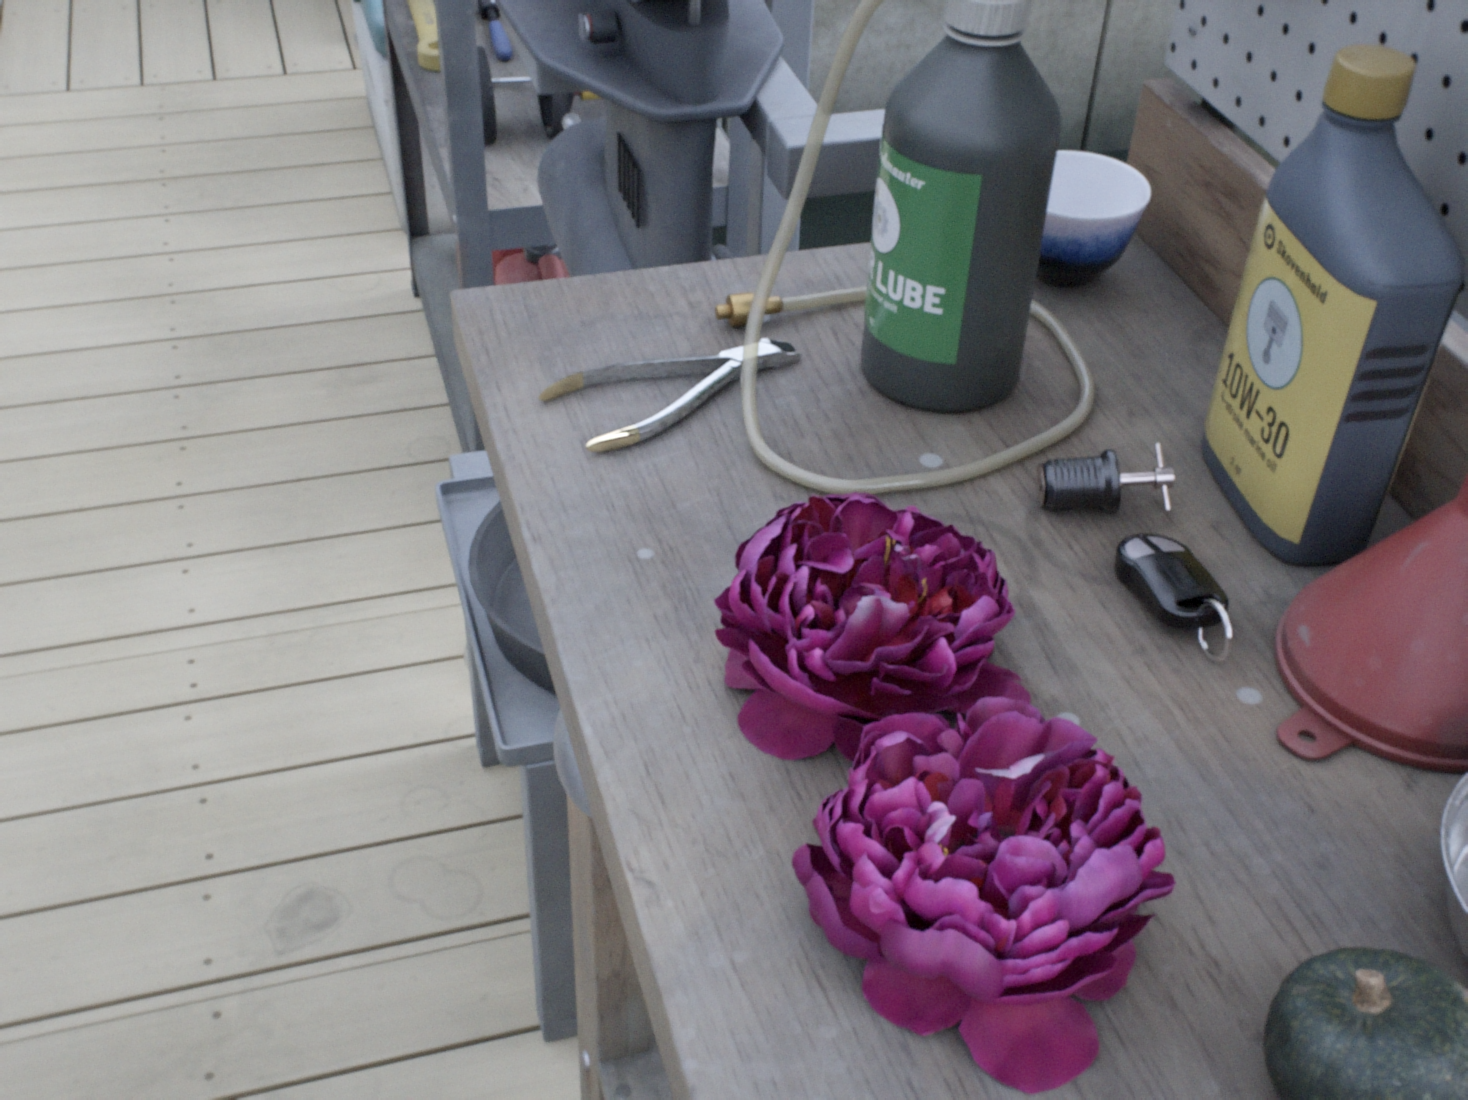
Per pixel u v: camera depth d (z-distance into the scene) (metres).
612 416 0.877
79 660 1.982
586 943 1.248
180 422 2.364
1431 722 0.686
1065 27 4.971
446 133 1.805
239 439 2.337
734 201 1.924
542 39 1.150
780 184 1.086
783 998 0.598
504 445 0.854
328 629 2.037
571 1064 1.577
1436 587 0.682
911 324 0.857
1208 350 0.947
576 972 1.350
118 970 1.644
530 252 2.229
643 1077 1.289
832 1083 0.571
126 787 1.829
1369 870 0.653
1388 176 0.723
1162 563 0.768
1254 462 0.800
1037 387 0.912
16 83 3.205
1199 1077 0.578
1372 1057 0.529
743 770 0.683
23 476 2.255
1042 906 0.554
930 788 0.618
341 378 2.464
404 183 2.559
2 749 1.867
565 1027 1.587
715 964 0.608
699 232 1.132
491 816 1.812
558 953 1.514
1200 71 0.948
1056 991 0.570
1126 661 0.742
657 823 0.659
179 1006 1.615
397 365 2.496
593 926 1.193
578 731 0.708
